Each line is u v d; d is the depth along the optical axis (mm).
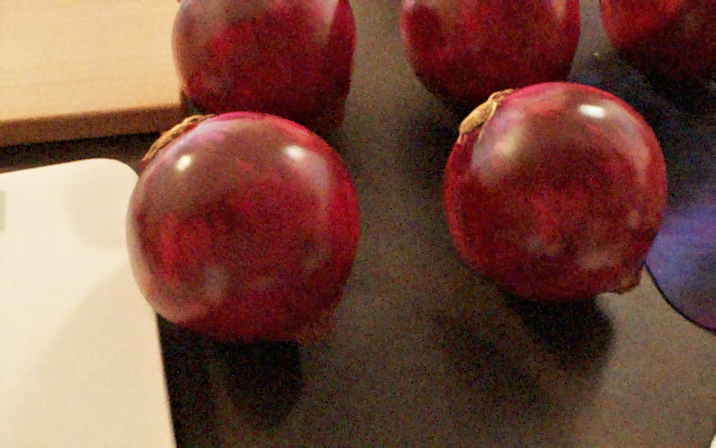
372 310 340
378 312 339
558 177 283
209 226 270
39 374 298
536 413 308
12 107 399
